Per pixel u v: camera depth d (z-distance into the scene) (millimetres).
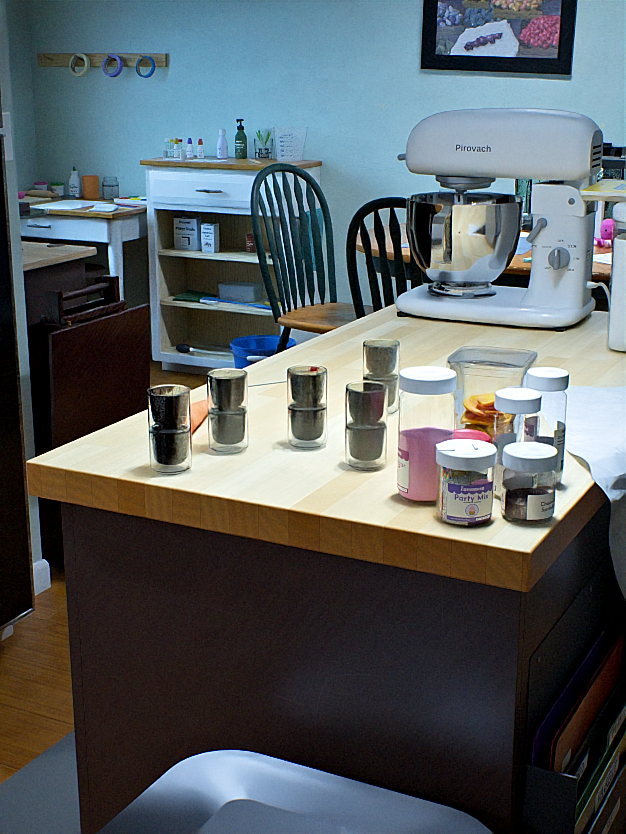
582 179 2225
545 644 1414
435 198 2458
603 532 1607
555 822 1401
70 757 2574
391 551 1336
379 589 1384
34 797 2436
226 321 5797
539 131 2207
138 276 5989
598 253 4170
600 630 1658
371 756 1445
